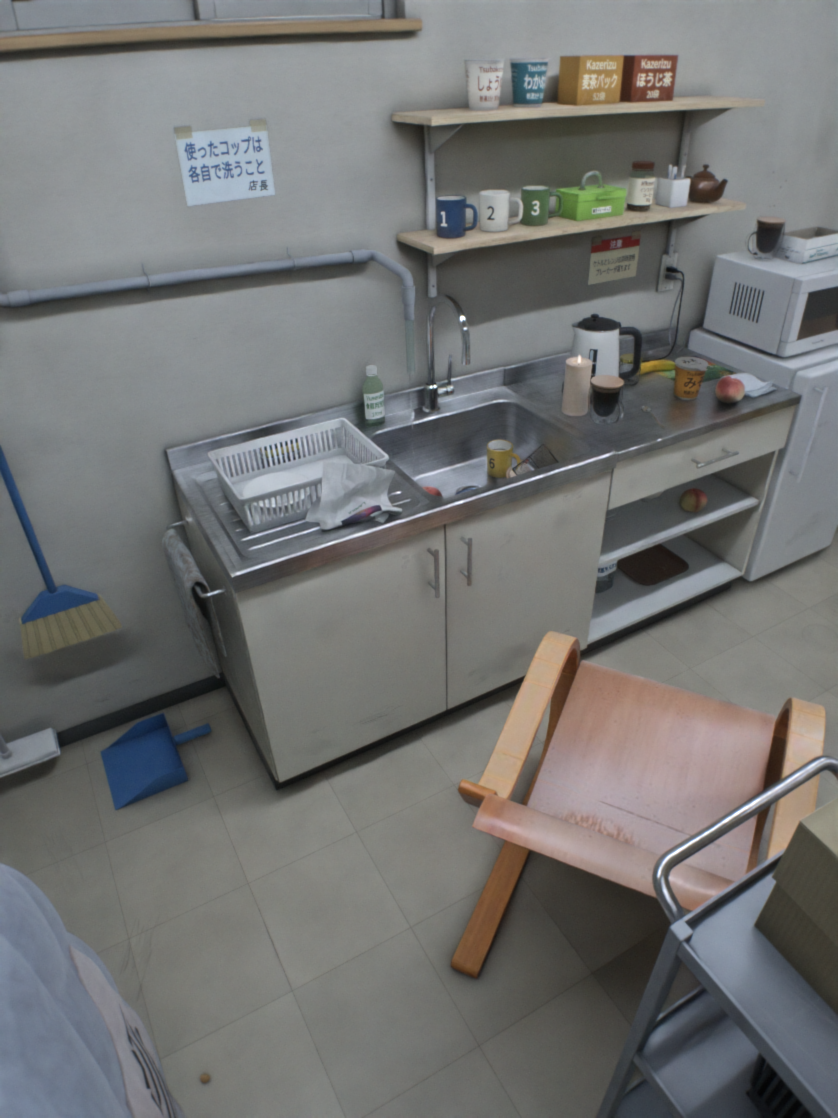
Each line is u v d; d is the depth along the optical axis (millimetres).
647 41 1945
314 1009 1568
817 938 780
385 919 1733
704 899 1051
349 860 1864
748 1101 998
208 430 1915
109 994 582
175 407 1839
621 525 2356
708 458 2147
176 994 1597
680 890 1064
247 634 1637
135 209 1567
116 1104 443
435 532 1760
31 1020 418
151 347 1735
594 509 2007
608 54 1911
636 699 1752
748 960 840
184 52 1458
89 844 1915
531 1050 1488
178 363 1787
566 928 1701
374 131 1728
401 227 1887
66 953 557
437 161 1842
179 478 1869
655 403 2171
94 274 1593
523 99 1734
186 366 1800
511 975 1616
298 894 1791
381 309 1980
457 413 2156
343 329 1956
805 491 2545
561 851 1127
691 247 2408
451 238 1817
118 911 1760
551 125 1941
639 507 2442
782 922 825
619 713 1735
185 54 1461
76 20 1402
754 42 2111
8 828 1957
